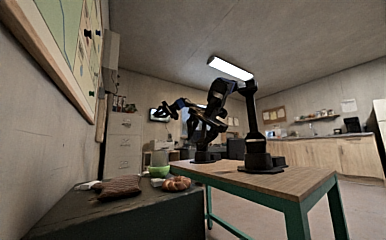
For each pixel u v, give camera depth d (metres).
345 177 2.456
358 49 2.282
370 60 2.609
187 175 0.733
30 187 0.272
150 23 1.673
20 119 0.227
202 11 1.545
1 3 0.152
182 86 3.353
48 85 0.311
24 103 0.234
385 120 2.073
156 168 0.652
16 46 0.206
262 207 1.569
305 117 3.360
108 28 1.626
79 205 0.375
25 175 0.253
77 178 0.663
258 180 0.449
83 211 0.338
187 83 3.310
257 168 0.583
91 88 0.751
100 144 1.800
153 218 0.374
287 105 3.826
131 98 2.603
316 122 3.252
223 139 3.788
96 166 1.507
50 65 0.266
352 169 2.350
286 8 1.543
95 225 0.302
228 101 4.313
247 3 1.474
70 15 0.365
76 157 0.612
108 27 1.616
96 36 0.778
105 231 0.310
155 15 1.573
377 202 1.597
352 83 2.798
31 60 0.243
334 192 0.556
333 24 1.776
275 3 1.484
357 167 2.304
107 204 0.376
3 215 0.207
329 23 1.759
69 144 0.497
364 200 1.661
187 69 2.705
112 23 1.655
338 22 1.748
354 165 2.334
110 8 1.478
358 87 2.725
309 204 0.343
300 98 3.568
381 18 1.712
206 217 1.183
